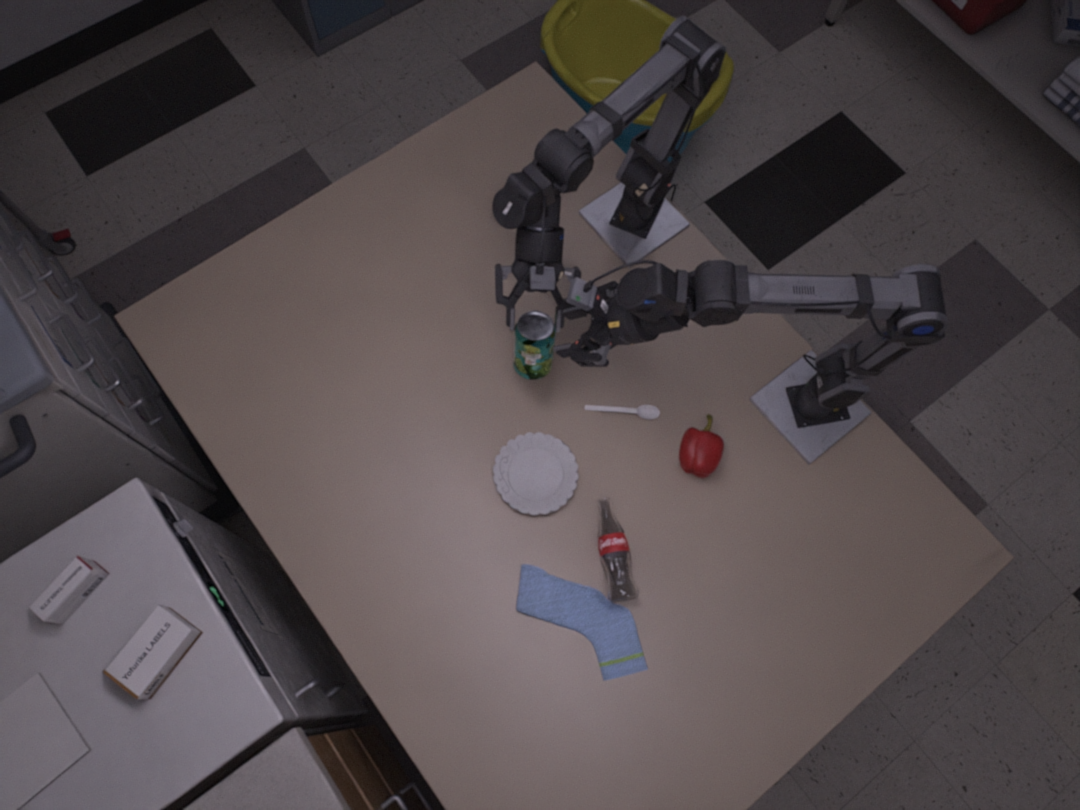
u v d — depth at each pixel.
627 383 1.494
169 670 1.239
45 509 1.559
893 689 2.076
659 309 1.082
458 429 1.456
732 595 1.367
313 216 1.599
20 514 1.519
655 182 1.437
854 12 2.848
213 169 2.563
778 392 1.481
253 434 1.443
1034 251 2.532
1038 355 2.409
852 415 1.469
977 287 2.483
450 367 1.496
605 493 1.422
